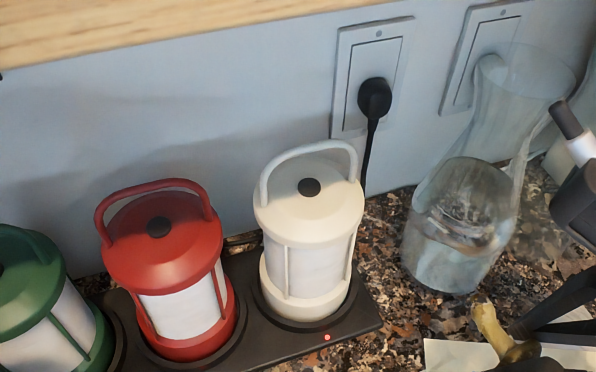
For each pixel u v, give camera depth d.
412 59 0.426
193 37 0.336
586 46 0.500
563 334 0.287
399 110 0.470
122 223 0.336
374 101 0.403
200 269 0.322
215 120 0.398
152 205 0.347
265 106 0.406
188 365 0.402
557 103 0.180
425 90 0.462
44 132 0.348
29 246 0.321
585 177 0.172
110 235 0.333
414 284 0.484
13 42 0.093
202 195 0.320
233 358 0.417
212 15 0.105
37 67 0.310
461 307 0.467
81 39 0.098
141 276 0.313
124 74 0.337
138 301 0.337
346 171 0.381
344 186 0.363
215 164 0.436
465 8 0.403
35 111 0.333
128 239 0.326
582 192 0.173
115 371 0.399
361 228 0.529
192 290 0.340
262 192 0.341
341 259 0.391
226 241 0.514
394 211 0.546
